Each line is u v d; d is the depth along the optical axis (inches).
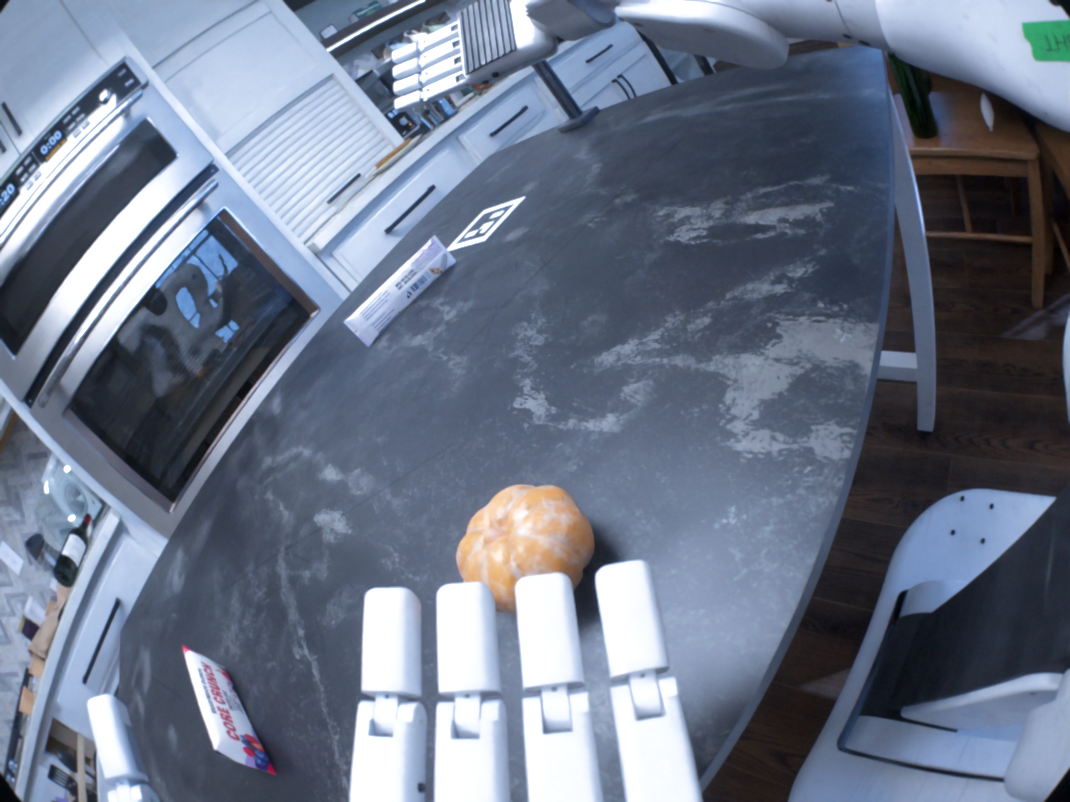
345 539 13.20
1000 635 5.95
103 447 31.64
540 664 3.99
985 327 33.40
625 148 21.67
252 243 40.23
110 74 25.67
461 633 4.26
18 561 35.88
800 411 7.67
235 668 12.04
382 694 3.95
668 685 3.74
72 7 18.81
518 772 6.05
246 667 11.76
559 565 7.11
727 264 11.45
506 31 12.74
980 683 5.80
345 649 10.09
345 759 7.72
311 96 50.20
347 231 48.34
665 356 10.65
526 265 18.34
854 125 12.12
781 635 5.51
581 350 12.63
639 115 24.65
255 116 45.28
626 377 10.95
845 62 15.78
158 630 18.08
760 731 26.84
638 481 8.87
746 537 6.86
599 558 8.22
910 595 15.31
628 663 3.89
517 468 11.05
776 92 17.15
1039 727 2.13
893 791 10.38
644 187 17.28
